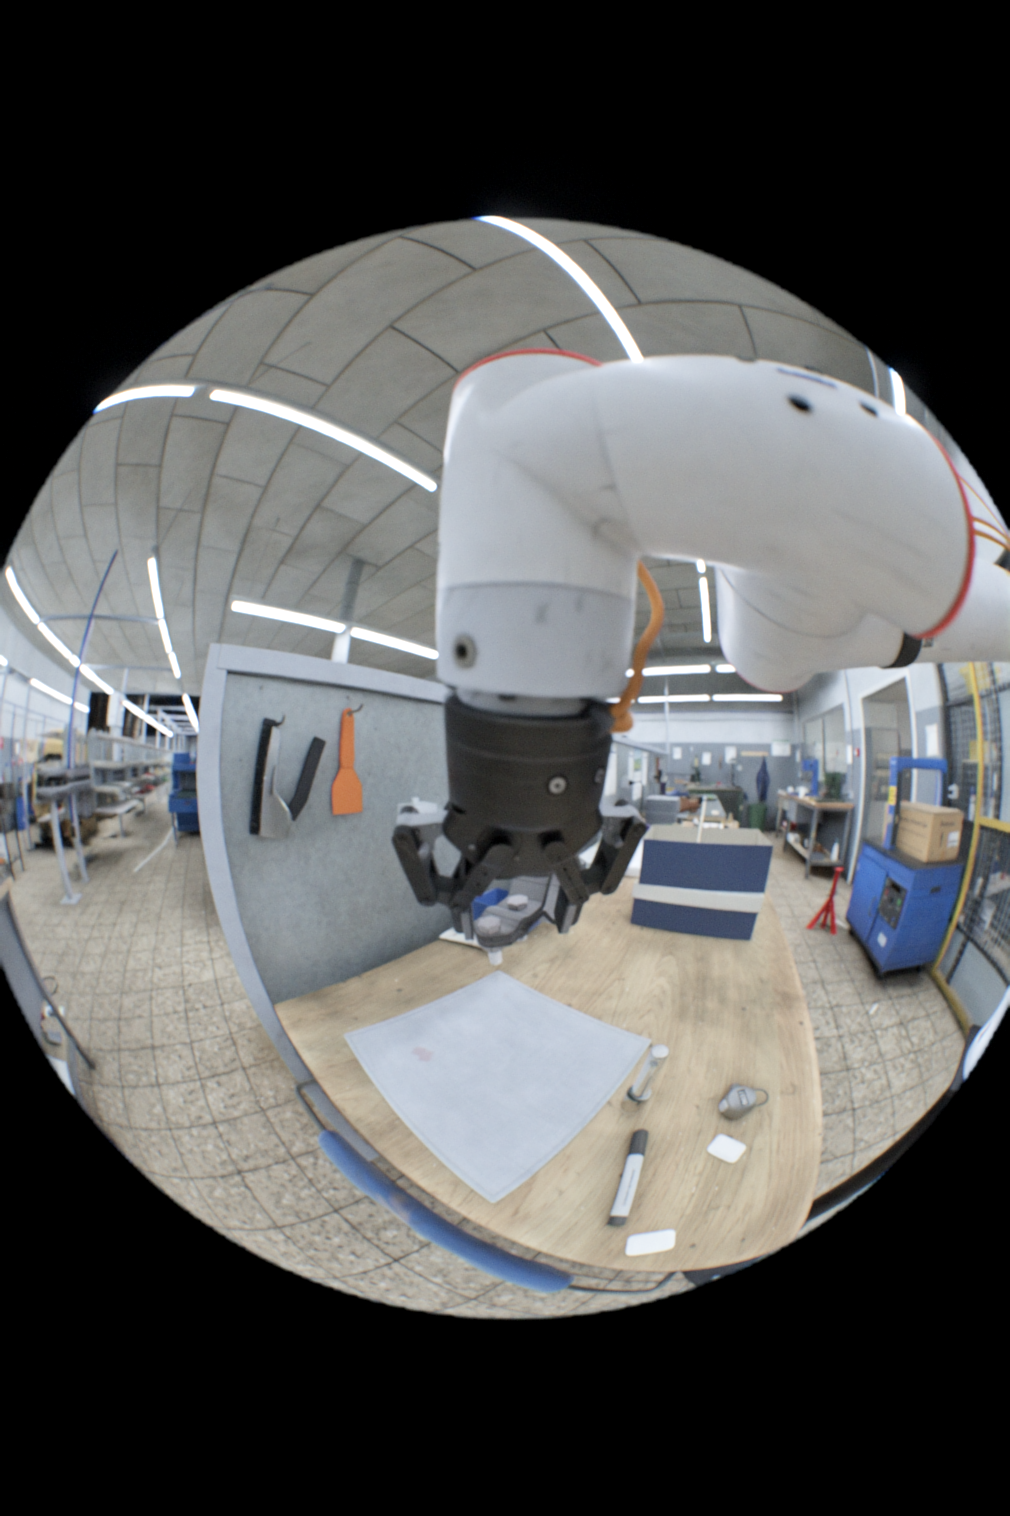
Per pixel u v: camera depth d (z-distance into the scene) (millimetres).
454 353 538
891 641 57
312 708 460
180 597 2057
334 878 493
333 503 1767
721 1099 155
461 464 66
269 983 340
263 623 3740
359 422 964
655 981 458
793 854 3131
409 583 3526
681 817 1858
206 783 292
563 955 591
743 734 4996
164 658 3485
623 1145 134
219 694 303
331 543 2361
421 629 5128
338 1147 121
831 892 1346
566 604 81
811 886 2063
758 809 4417
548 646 87
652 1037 314
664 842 663
